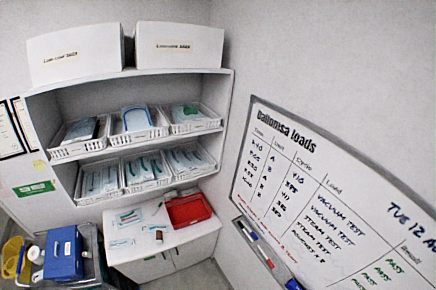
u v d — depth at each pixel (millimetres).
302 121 418
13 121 430
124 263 793
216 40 555
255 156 644
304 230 463
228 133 808
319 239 407
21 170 545
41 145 386
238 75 643
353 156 301
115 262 725
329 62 311
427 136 138
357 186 296
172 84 826
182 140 1057
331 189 367
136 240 884
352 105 289
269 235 638
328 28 278
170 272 1242
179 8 622
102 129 667
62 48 311
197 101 943
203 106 903
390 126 213
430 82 113
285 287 473
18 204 584
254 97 572
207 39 536
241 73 624
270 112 527
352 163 306
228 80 672
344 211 331
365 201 276
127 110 676
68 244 647
